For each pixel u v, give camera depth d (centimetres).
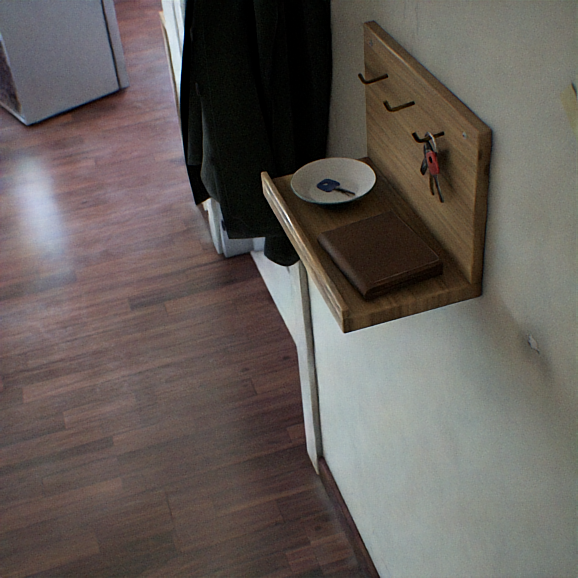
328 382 173.9
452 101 85.1
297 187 104.2
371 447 153.7
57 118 349.0
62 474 208.3
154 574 185.3
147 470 207.1
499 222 83.9
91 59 347.1
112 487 204.1
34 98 340.0
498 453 98.7
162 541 191.5
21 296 262.5
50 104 345.2
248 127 123.8
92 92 353.8
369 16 103.0
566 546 87.7
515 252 82.3
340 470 184.1
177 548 189.8
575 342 75.7
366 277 90.2
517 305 84.7
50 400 227.7
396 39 96.9
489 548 109.2
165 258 271.1
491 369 94.6
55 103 346.3
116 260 272.4
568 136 68.7
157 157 318.9
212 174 130.2
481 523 109.7
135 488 203.3
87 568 187.8
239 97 121.4
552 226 74.5
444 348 106.7
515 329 86.4
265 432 213.2
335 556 185.0
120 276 266.0
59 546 192.7
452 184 88.7
